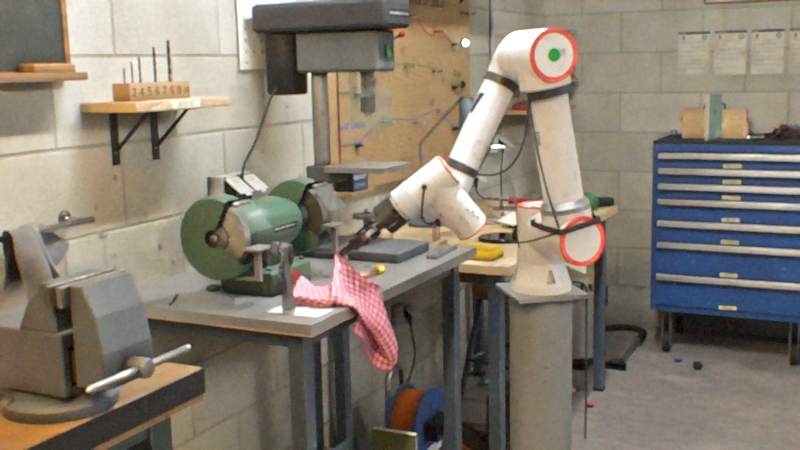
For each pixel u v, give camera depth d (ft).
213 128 8.494
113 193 7.423
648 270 16.431
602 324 13.140
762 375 13.823
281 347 9.657
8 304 6.573
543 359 7.751
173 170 8.040
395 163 8.734
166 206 7.984
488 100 7.402
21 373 4.391
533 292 7.688
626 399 12.973
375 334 7.163
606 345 15.450
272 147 9.334
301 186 7.837
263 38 9.061
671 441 11.515
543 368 7.763
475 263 9.446
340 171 8.520
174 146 8.036
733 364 14.348
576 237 7.204
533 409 7.834
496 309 9.485
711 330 16.121
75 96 7.022
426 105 12.253
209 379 8.626
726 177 14.057
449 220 7.101
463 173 7.392
